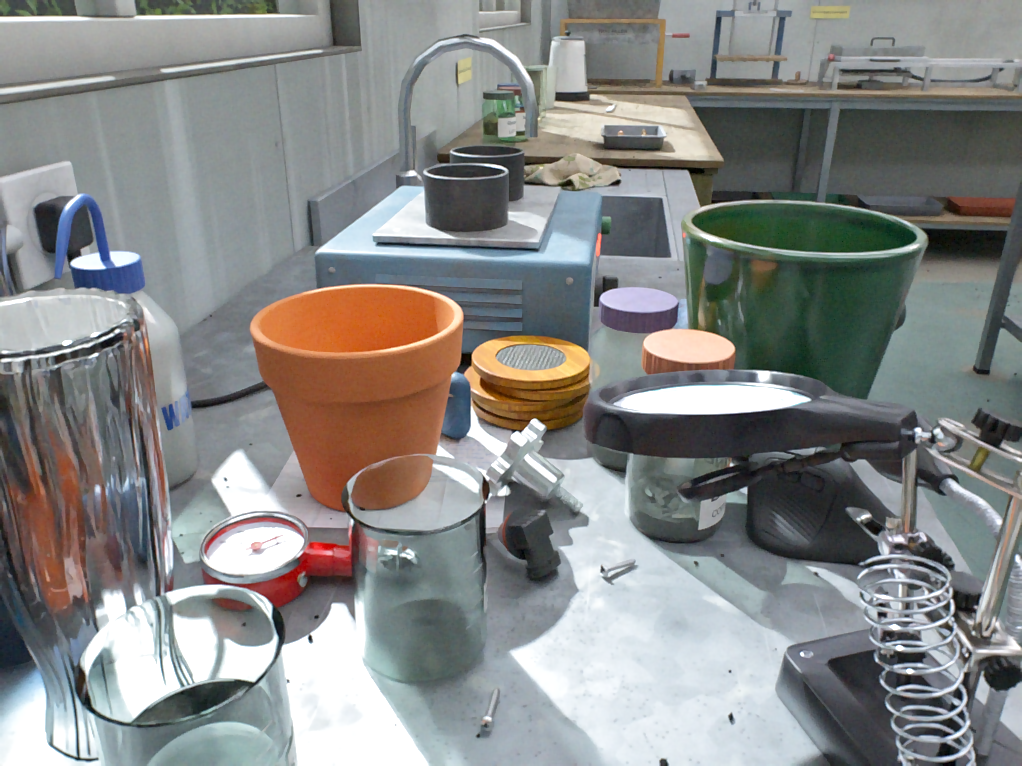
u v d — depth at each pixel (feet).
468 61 7.678
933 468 1.202
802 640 1.488
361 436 1.717
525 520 1.637
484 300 2.494
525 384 2.145
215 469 2.030
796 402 1.198
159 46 2.962
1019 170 15.209
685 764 1.244
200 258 3.011
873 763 1.149
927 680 1.288
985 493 7.469
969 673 1.082
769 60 13.584
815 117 15.313
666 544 1.752
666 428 1.101
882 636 1.237
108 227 2.464
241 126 3.274
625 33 13.901
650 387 1.374
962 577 1.113
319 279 2.556
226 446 2.136
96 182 2.397
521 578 1.645
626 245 5.501
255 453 2.103
